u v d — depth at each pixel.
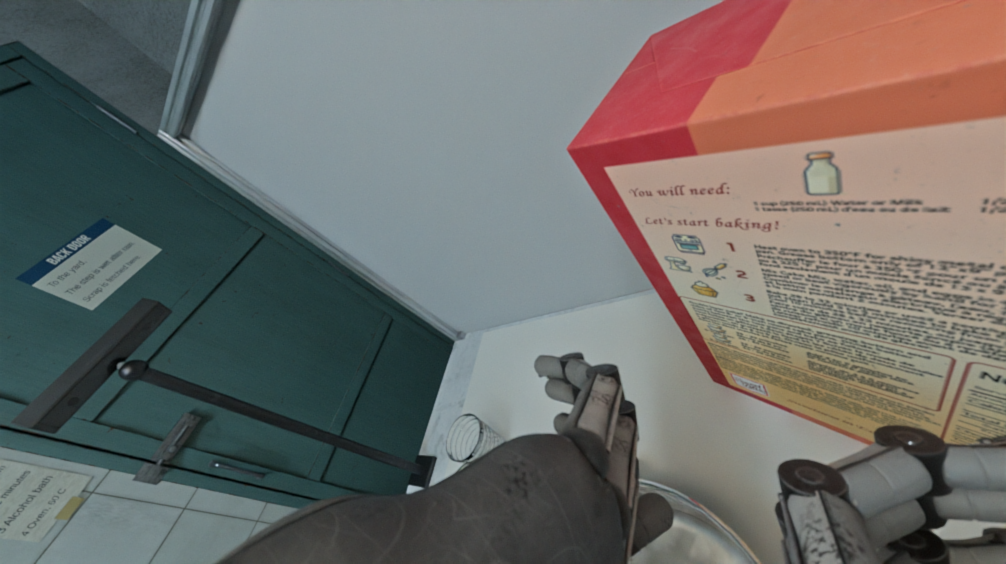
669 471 0.431
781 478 0.097
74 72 1.001
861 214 0.150
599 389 0.133
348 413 1.337
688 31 0.220
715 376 0.436
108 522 0.812
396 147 0.486
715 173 0.178
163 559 0.861
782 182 0.160
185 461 0.947
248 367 1.135
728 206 0.191
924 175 0.124
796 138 0.140
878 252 0.160
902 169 0.127
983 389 0.191
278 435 1.145
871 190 0.139
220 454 1.017
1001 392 0.185
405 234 0.636
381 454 0.639
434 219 0.588
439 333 1.841
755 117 0.143
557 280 0.653
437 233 0.616
